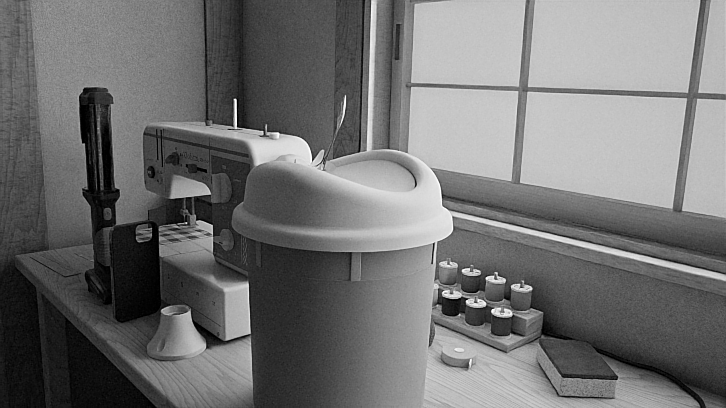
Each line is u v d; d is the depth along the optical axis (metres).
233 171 0.872
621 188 0.920
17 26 1.195
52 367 1.262
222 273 0.904
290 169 0.573
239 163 0.857
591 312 0.896
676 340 0.808
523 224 0.978
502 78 1.057
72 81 1.290
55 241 1.321
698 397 0.744
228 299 0.842
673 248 0.829
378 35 1.182
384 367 0.606
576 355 0.788
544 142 1.010
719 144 0.813
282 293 0.592
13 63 1.201
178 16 1.419
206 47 1.470
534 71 1.009
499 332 0.879
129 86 1.371
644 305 0.836
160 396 0.724
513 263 0.990
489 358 0.844
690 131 0.830
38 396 1.340
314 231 0.556
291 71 1.390
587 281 0.895
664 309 0.816
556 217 0.981
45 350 1.251
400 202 0.577
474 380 0.780
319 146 1.342
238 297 0.853
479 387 0.763
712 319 0.772
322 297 0.577
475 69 1.098
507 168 1.070
